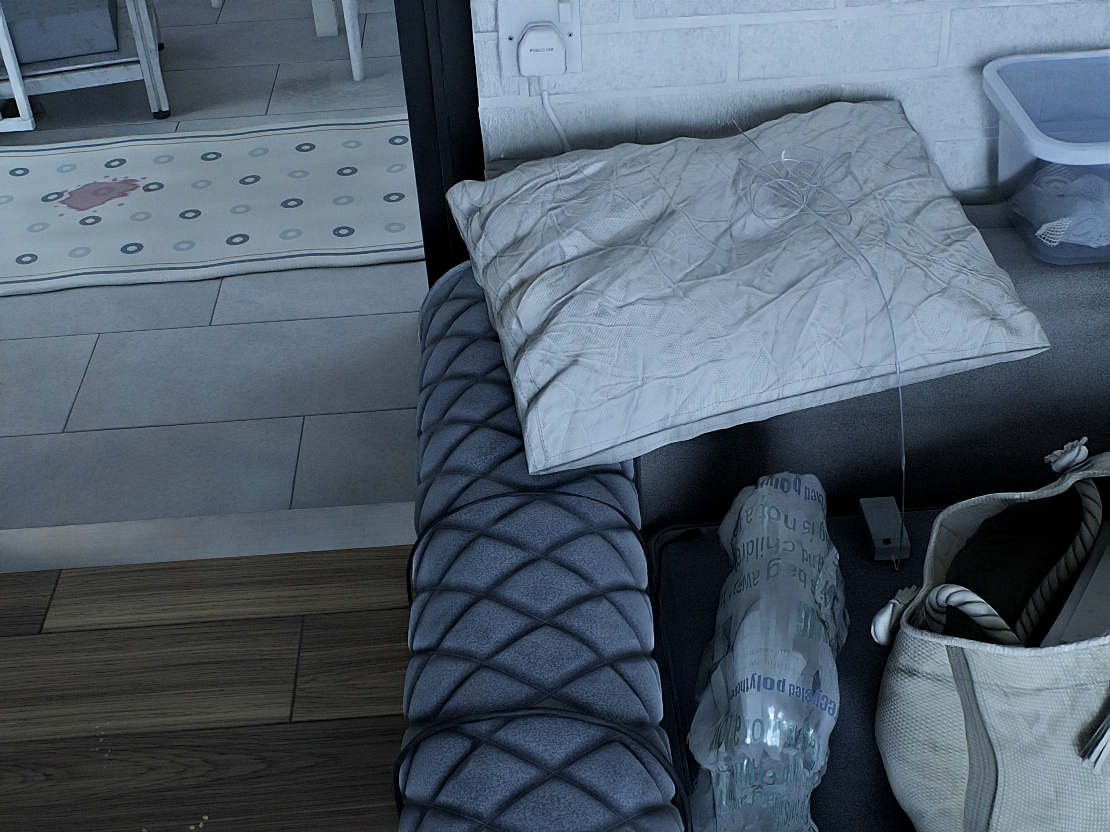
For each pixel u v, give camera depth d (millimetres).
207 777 1808
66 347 2621
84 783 1810
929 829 1120
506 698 1099
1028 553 1411
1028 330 1329
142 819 1761
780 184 1408
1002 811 1056
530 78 1551
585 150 1450
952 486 1566
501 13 1471
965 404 1514
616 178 1410
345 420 2399
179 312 2700
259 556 2137
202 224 2955
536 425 1270
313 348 2578
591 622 1166
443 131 1772
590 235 1361
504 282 1362
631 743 1084
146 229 2952
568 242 1351
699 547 1498
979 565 1383
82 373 2550
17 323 2696
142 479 2299
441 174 1905
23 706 1920
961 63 1565
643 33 1528
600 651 1151
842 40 1543
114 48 3344
